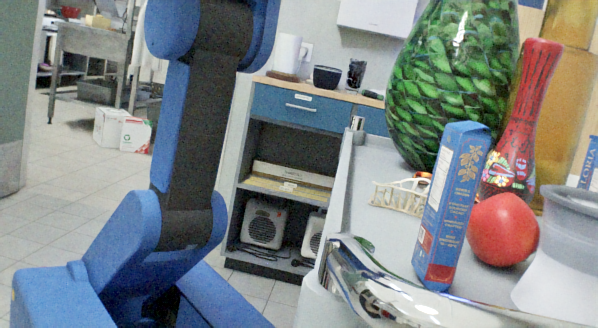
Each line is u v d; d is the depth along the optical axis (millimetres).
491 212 401
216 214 1121
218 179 2632
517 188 528
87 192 3016
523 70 533
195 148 1041
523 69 533
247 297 2156
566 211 321
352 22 2313
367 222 469
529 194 533
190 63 988
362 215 488
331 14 2435
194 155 1045
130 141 4120
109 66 8497
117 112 4236
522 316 175
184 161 1037
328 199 2315
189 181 1058
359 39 2441
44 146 3793
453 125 341
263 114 2189
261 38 1029
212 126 1047
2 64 2407
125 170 3616
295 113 2173
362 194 570
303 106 2163
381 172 720
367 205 528
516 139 534
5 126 2541
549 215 339
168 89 1043
